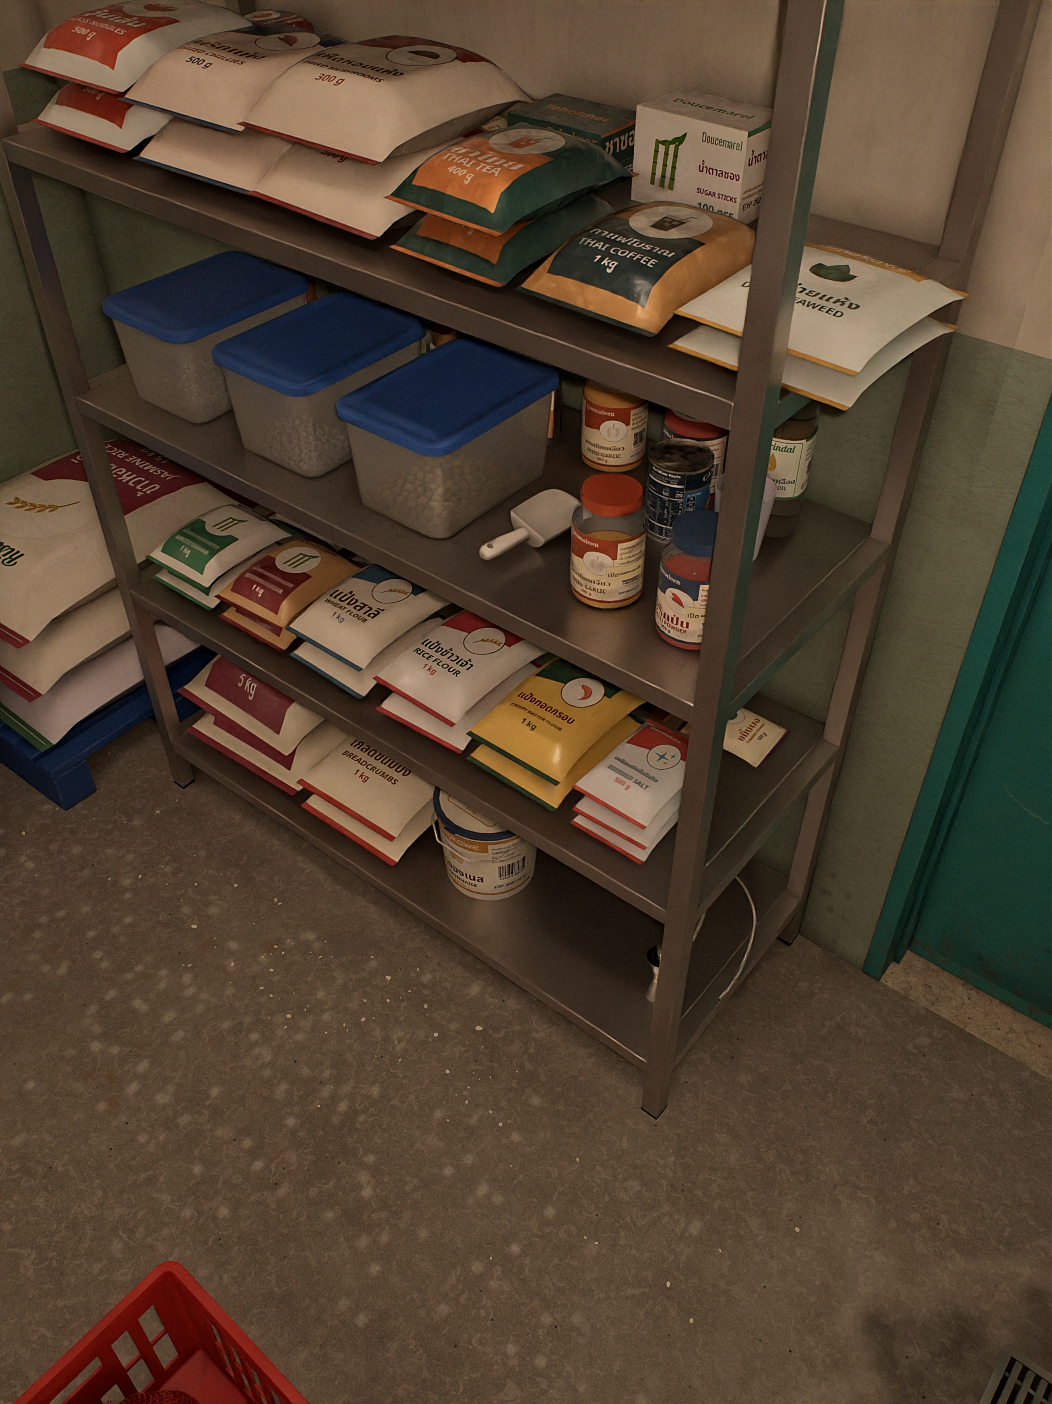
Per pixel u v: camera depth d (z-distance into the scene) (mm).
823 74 922
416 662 1857
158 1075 2028
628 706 1817
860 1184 1896
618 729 1845
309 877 2348
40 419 2578
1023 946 2028
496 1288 1774
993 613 1617
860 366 1079
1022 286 1373
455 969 2190
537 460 1780
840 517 1671
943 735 1781
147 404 1896
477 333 1279
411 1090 2009
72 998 2140
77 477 2488
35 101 2288
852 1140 1950
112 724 2496
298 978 2173
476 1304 1757
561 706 1775
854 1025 2110
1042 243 1335
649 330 1200
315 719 2277
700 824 1485
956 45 1286
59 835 2426
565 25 1561
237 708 2316
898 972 2193
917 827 1913
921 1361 1708
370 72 1353
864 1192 1887
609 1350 1713
